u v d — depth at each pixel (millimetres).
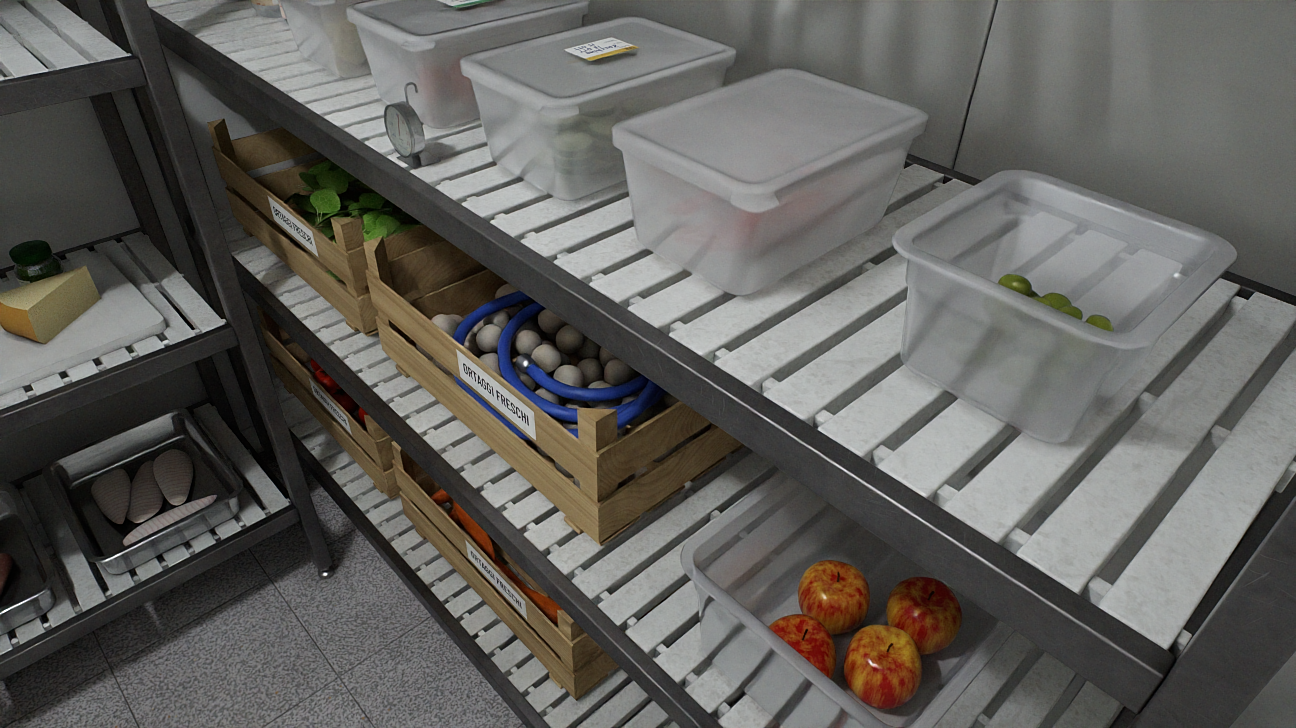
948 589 866
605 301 643
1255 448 526
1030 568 449
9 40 1102
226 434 1732
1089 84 763
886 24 885
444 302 1287
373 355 1268
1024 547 460
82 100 1448
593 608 919
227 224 1576
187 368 1809
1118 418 553
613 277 670
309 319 1339
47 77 1004
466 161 836
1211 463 515
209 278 1673
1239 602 352
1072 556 455
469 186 792
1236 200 715
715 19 1053
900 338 612
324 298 1370
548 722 1253
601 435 880
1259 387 763
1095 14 735
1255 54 664
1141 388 572
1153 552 458
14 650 1331
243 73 1023
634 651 878
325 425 1716
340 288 1279
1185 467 845
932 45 857
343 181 1549
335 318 1342
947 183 818
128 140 1460
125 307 1323
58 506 1569
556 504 1013
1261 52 660
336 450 1701
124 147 1461
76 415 1693
